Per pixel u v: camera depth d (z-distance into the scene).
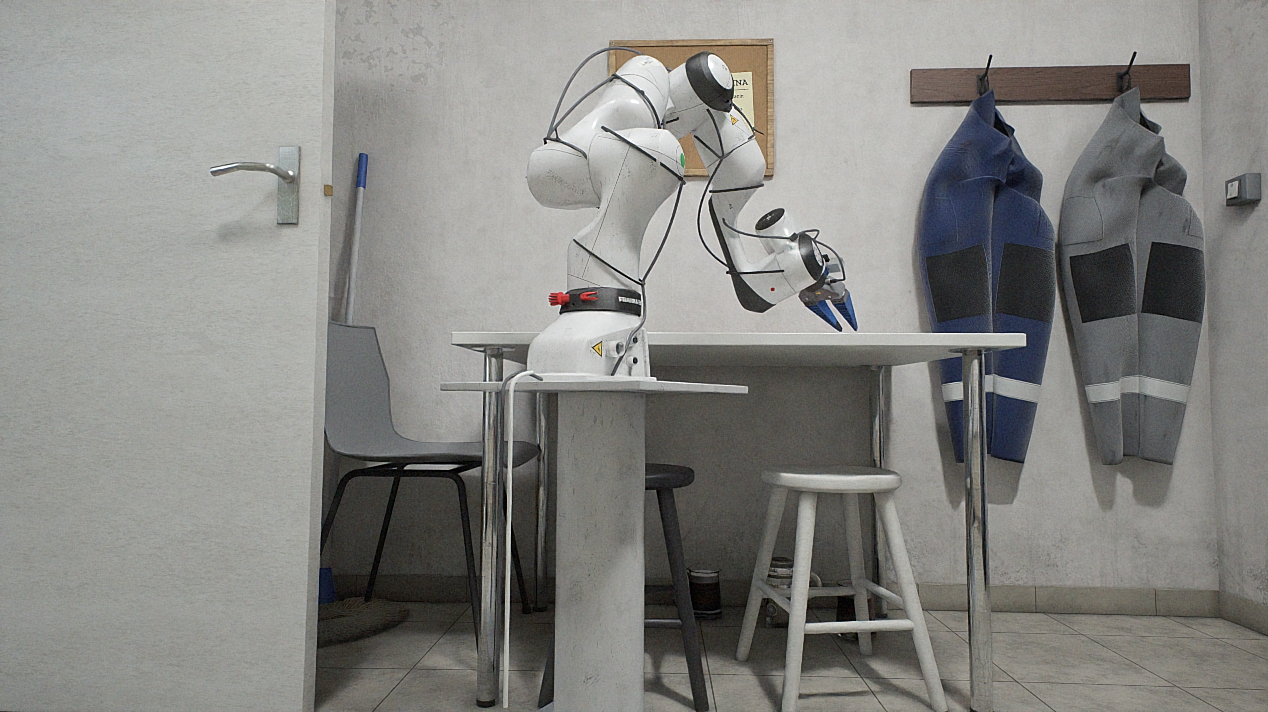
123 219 1.377
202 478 1.331
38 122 1.407
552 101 2.164
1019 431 1.956
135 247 1.371
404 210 2.161
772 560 1.898
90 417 1.361
